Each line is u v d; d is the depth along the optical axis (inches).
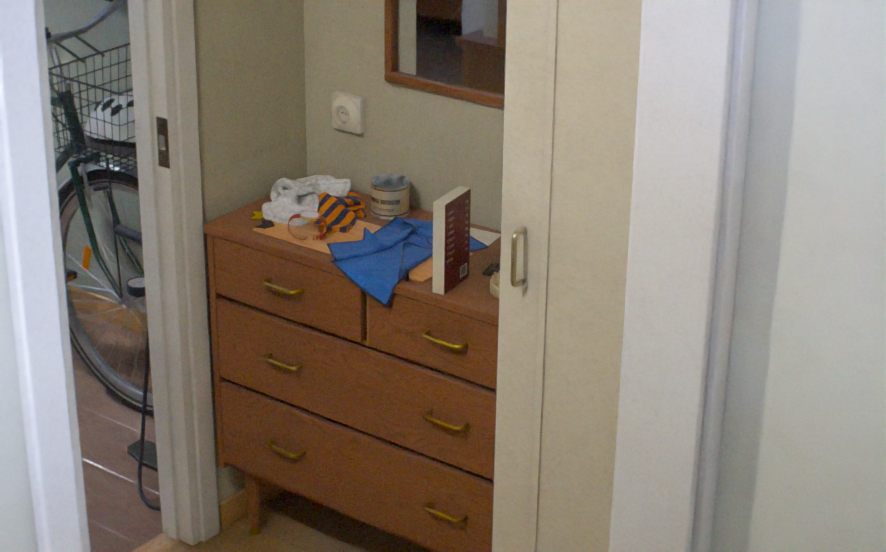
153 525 153.69
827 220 67.96
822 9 65.05
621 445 75.88
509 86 105.08
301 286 135.15
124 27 177.50
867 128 65.51
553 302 108.52
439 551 136.32
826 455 71.61
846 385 69.89
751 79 67.69
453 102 138.29
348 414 136.63
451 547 134.29
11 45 34.86
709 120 67.60
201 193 139.15
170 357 143.58
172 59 132.80
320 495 142.03
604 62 100.15
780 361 71.55
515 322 111.05
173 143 135.36
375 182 142.49
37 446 38.49
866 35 64.25
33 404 38.05
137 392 173.78
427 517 134.86
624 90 99.93
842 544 72.54
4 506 38.66
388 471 135.91
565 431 111.43
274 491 158.26
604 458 110.10
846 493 71.58
